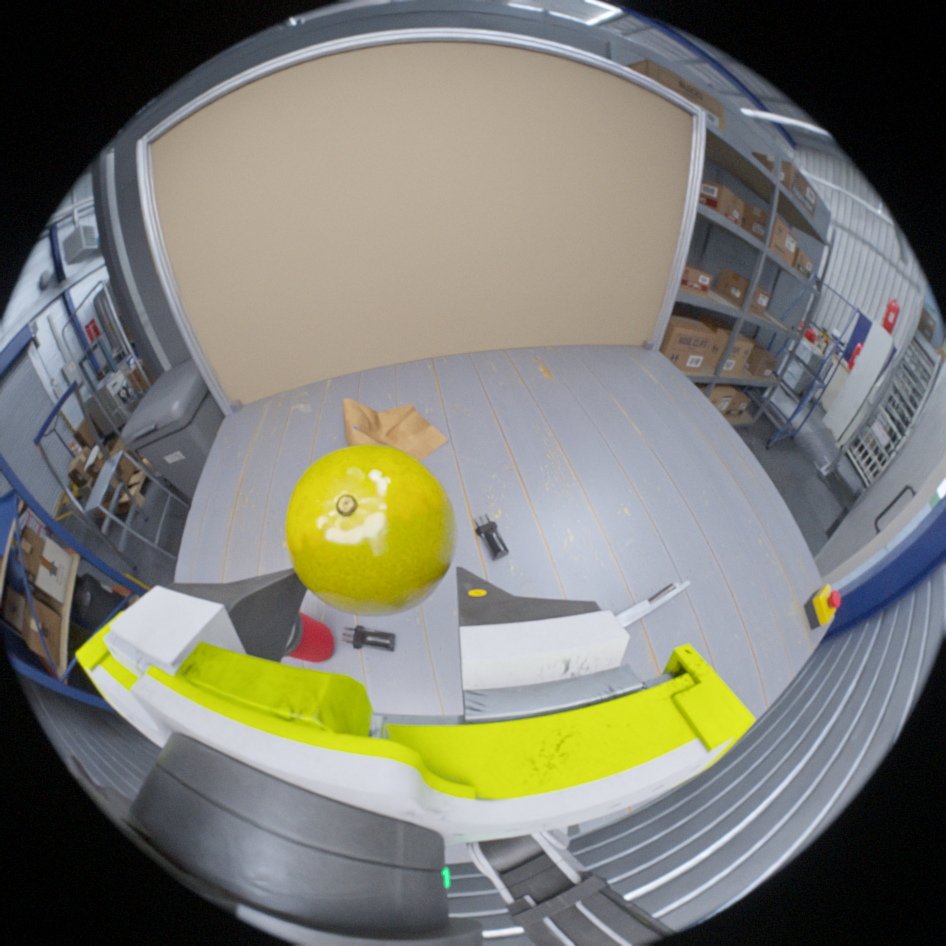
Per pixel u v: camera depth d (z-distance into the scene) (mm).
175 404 682
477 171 400
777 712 363
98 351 2064
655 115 214
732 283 975
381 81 162
